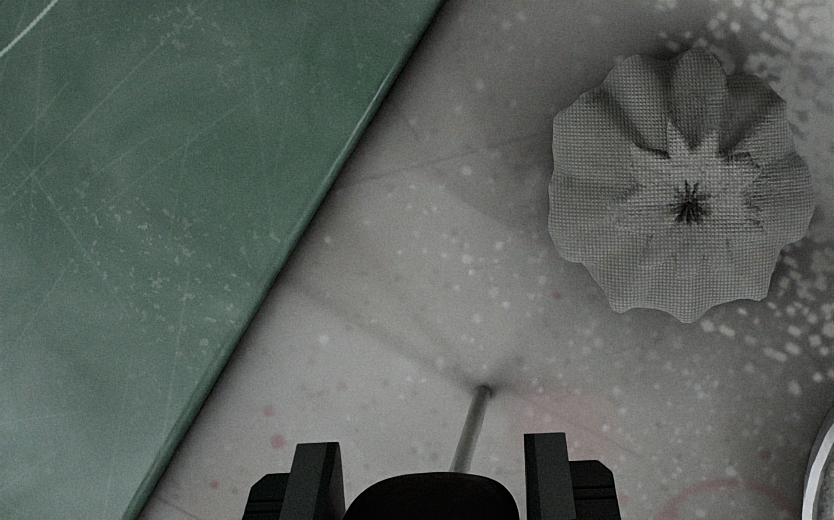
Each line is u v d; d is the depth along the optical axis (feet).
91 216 1.288
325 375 1.338
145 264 1.294
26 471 1.343
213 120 1.263
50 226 1.292
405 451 1.348
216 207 1.279
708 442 1.326
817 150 1.259
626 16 1.251
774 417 1.317
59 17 1.252
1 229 1.296
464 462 1.093
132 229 1.288
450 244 1.305
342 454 1.352
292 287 1.323
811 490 1.240
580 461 0.915
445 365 1.328
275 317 1.330
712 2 1.243
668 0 1.240
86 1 1.247
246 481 1.364
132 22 1.249
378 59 1.242
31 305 1.309
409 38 1.237
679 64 1.174
